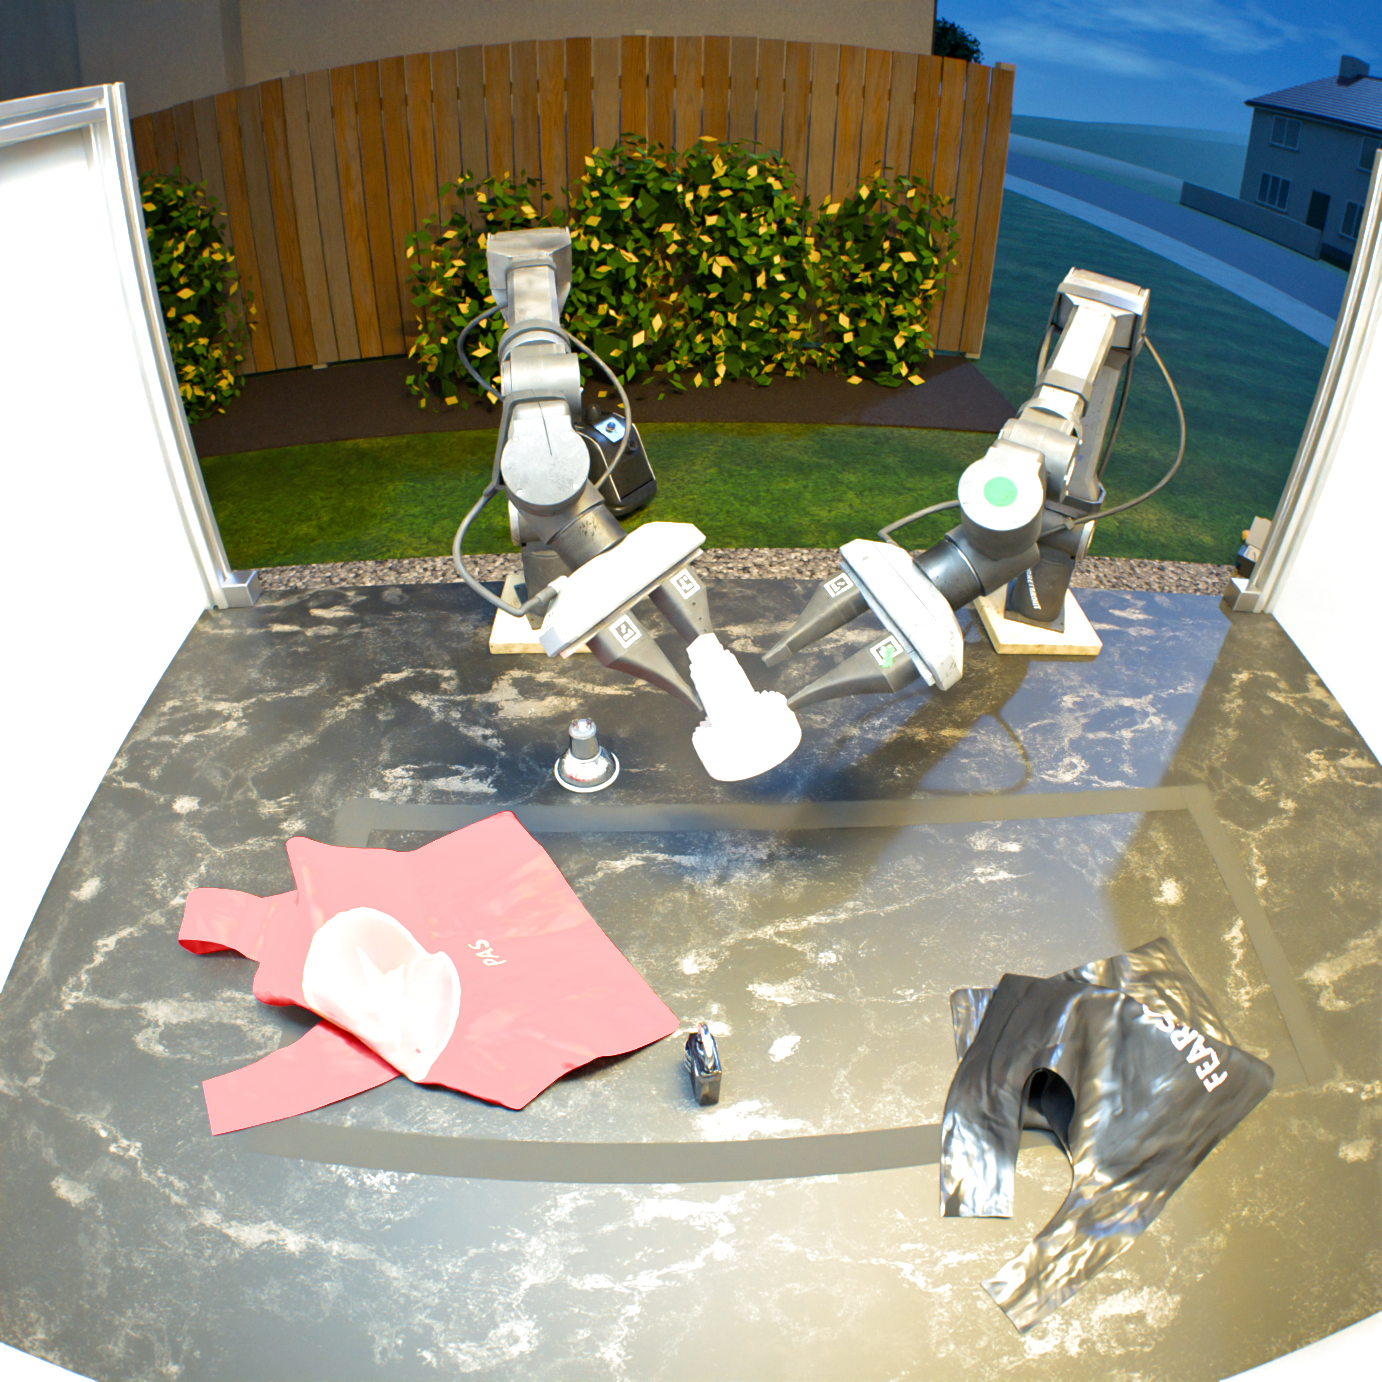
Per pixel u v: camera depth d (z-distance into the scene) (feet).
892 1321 1.437
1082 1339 1.351
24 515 2.059
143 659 2.845
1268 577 3.335
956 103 11.455
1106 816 2.537
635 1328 1.434
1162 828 2.493
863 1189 1.685
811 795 2.607
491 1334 1.401
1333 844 2.407
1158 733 2.835
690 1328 1.437
